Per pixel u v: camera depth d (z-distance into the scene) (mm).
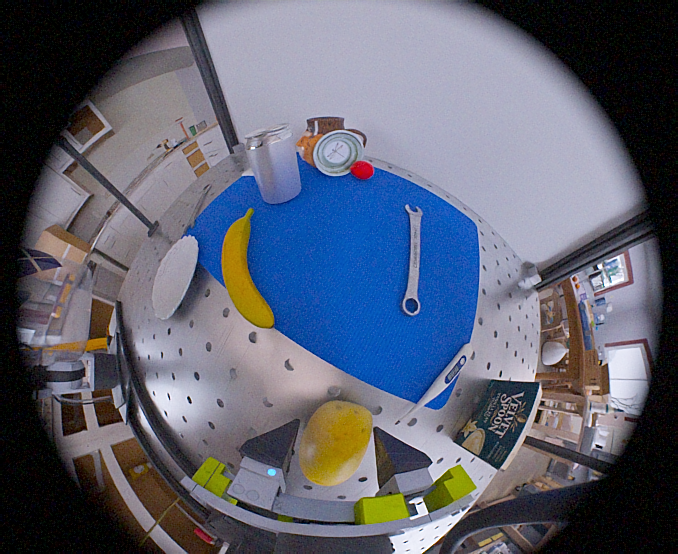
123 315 127
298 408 127
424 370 139
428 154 199
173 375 121
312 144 176
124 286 154
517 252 211
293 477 90
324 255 177
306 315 155
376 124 187
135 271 172
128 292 150
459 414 119
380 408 134
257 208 205
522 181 86
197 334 143
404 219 203
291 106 174
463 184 208
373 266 175
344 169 231
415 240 184
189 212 224
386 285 168
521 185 94
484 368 137
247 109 171
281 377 137
